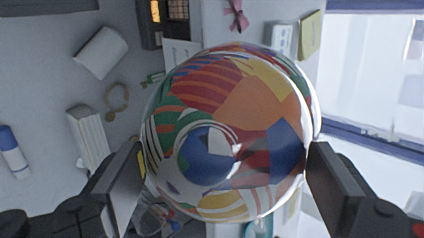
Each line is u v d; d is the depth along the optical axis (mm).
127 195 103
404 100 1746
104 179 93
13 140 436
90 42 466
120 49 484
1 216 76
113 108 569
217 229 462
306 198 1879
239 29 357
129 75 574
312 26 486
